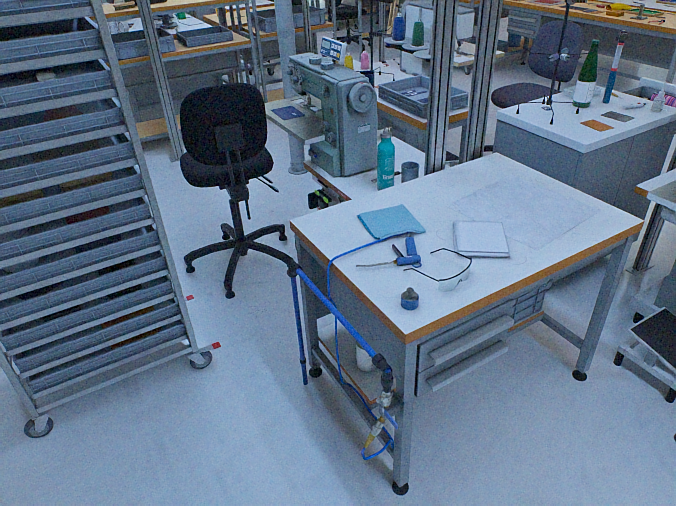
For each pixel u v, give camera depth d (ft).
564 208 5.937
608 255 9.452
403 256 5.167
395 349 5.060
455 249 5.302
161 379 7.379
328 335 6.970
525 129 7.728
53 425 6.789
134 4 12.631
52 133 5.077
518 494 5.785
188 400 7.049
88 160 5.371
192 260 9.362
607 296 6.225
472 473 6.014
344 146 7.325
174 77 14.764
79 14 4.681
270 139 14.614
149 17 11.699
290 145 12.413
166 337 6.972
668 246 9.617
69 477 6.160
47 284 5.720
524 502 5.707
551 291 8.670
